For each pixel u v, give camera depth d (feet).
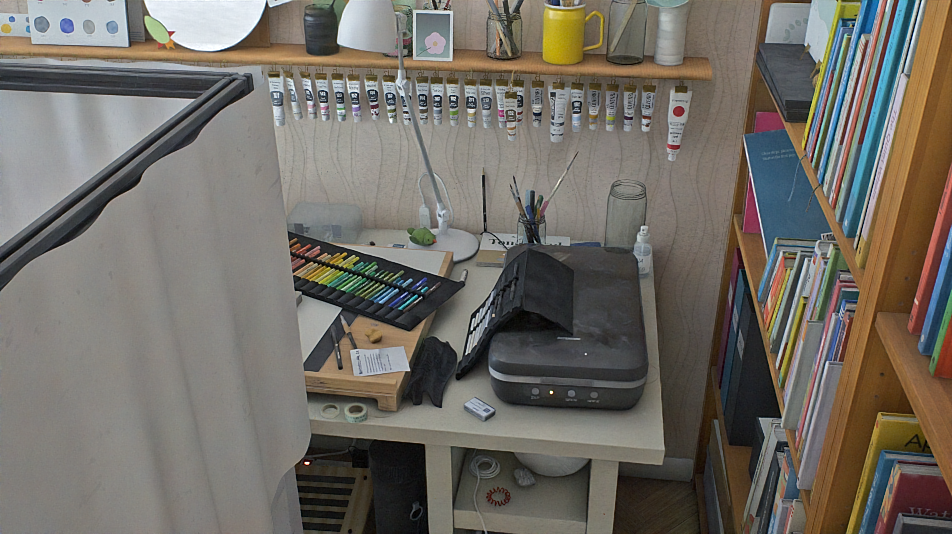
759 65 5.958
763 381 6.273
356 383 5.202
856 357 3.474
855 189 3.698
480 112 6.830
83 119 4.186
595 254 6.161
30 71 3.939
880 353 3.378
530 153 6.933
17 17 6.974
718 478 7.185
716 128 6.633
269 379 4.172
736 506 6.031
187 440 3.329
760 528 5.146
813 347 4.247
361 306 5.957
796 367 4.333
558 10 6.076
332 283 6.237
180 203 3.163
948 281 2.895
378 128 7.011
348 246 6.800
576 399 5.187
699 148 6.725
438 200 6.808
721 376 7.105
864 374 3.432
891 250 3.174
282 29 6.735
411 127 6.968
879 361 3.395
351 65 6.418
